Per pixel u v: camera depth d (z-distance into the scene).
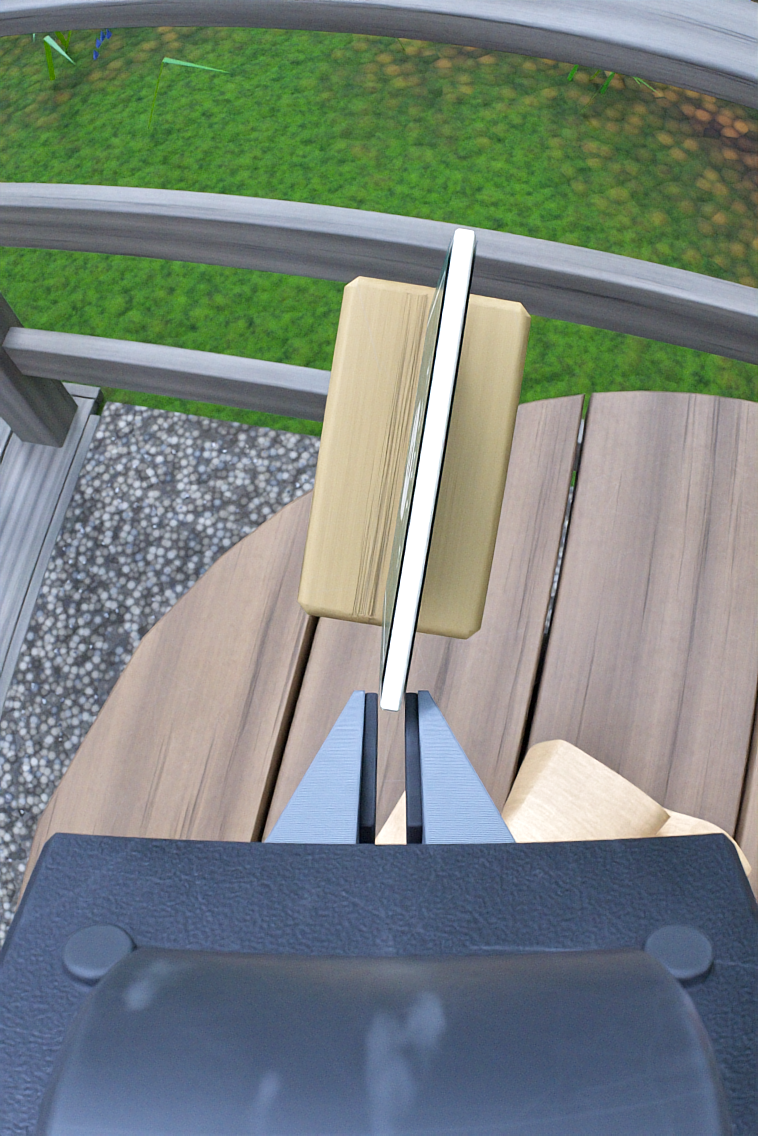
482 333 0.213
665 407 0.581
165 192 0.973
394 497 0.219
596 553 0.555
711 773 0.510
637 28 0.561
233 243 0.990
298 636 0.554
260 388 1.310
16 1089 0.058
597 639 0.539
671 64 0.562
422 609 0.223
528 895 0.076
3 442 1.660
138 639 1.524
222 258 1.023
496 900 0.076
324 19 0.607
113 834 0.526
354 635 0.552
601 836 0.448
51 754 1.475
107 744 0.543
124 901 0.076
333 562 0.222
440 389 0.132
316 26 0.616
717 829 0.485
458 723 0.531
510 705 0.532
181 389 1.370
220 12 0.616
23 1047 0.061
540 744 0.481
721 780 0.508
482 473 0.218
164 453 1.624
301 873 0.080
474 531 0.220
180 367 1.316
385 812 0.519
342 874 0.079
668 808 0.506
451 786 0.122
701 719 0.520
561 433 0.581
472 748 0.526
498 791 0.518
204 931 0.073
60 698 1.503
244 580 0.568
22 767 1.472
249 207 0.955
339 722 0.140
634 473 0.569
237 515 1.577
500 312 0.212
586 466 0.573
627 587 0.547
